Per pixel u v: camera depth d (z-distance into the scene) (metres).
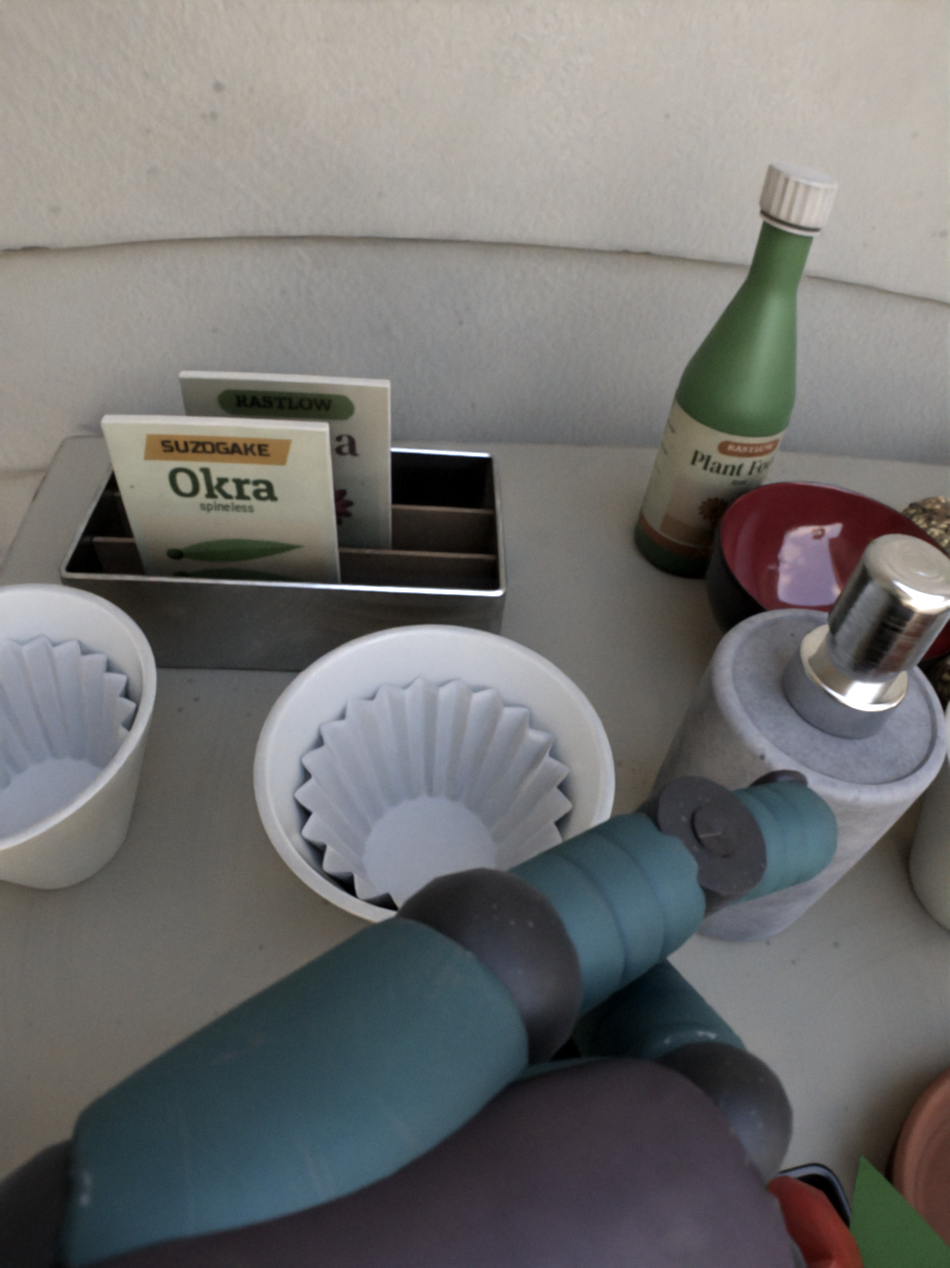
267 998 0.066
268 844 0.287
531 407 0.487
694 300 0.443
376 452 0.311
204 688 0.332
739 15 0.329
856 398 0.497
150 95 0.332
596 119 0.359
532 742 0.261
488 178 0.380
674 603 0.392
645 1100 0.063
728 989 0.264
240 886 0.275
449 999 0.067
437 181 0.379
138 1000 0.245
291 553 0.309
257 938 0.263
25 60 0.324
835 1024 0.257
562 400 0.485
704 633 0.379
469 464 0.374
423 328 0.445
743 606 0.306
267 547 0.306
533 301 0.438
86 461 0.431
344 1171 0.052
